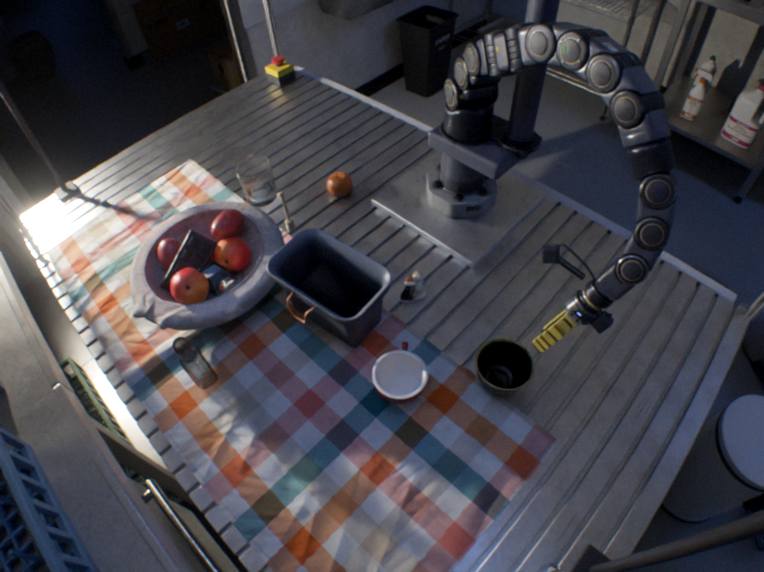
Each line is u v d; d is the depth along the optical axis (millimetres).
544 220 1079
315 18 2183
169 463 759
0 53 3178
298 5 2064
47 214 1174
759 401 1080
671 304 906
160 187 1204
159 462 1266
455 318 914
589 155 2374
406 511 701
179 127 1378
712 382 795
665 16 2354
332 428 789
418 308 933
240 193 1169
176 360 882
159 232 967
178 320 832
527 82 797
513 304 927
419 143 1274
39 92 3241
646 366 826
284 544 676
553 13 694
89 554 529
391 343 886
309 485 732
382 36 2590
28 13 4643
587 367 834
